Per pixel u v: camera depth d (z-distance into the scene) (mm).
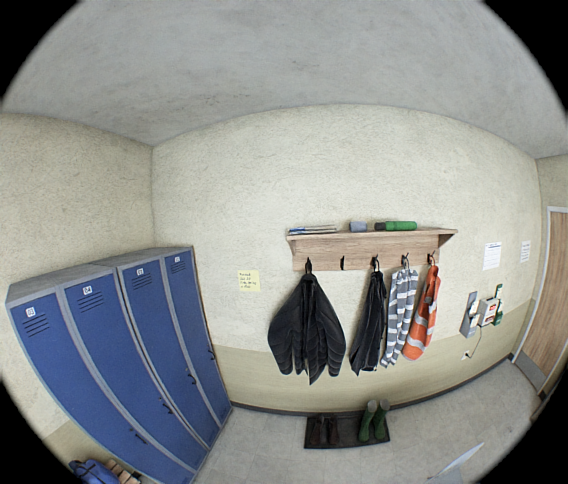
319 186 1039
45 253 401
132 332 624
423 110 809
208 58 495
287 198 1083
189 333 1056
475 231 847
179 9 185
